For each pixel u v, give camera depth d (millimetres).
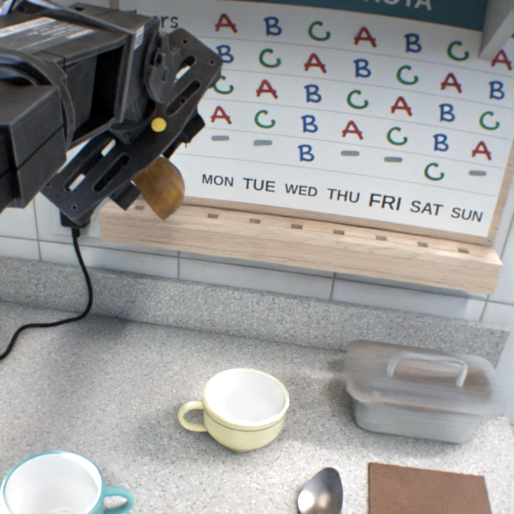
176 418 619
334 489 528
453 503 524
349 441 600
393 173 601
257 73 571
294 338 741
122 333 750
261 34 547
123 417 615
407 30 517
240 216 648
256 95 584
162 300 748
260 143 612
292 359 721
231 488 540
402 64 536
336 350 740
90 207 355
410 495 533
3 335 731
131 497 466
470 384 594
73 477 497
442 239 645
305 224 639
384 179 607
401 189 609
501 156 565
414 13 506
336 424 622
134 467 555
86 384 658
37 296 784
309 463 571
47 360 692
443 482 547
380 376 600
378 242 610
